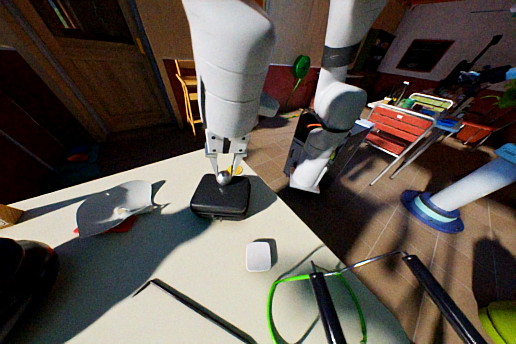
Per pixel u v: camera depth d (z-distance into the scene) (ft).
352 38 0.781
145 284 0.865
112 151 5.296
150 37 4.731
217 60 0.326
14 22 3.538
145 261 0.965
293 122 9.289
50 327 0.718
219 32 0.285
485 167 3.383
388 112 4.098
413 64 13.311
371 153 7.143
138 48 5.233
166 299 0.835
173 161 1.770
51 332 0.707
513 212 4.930
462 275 3.220
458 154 8.058
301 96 11.177
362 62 12.334
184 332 0.748
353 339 0.788
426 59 12.612
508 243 3.971
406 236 3.825
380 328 0.831
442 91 8.976
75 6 10.980
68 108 4.602
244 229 1.201
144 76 5.805
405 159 7.019
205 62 0.342
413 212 4.380
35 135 4.174
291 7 6.792
